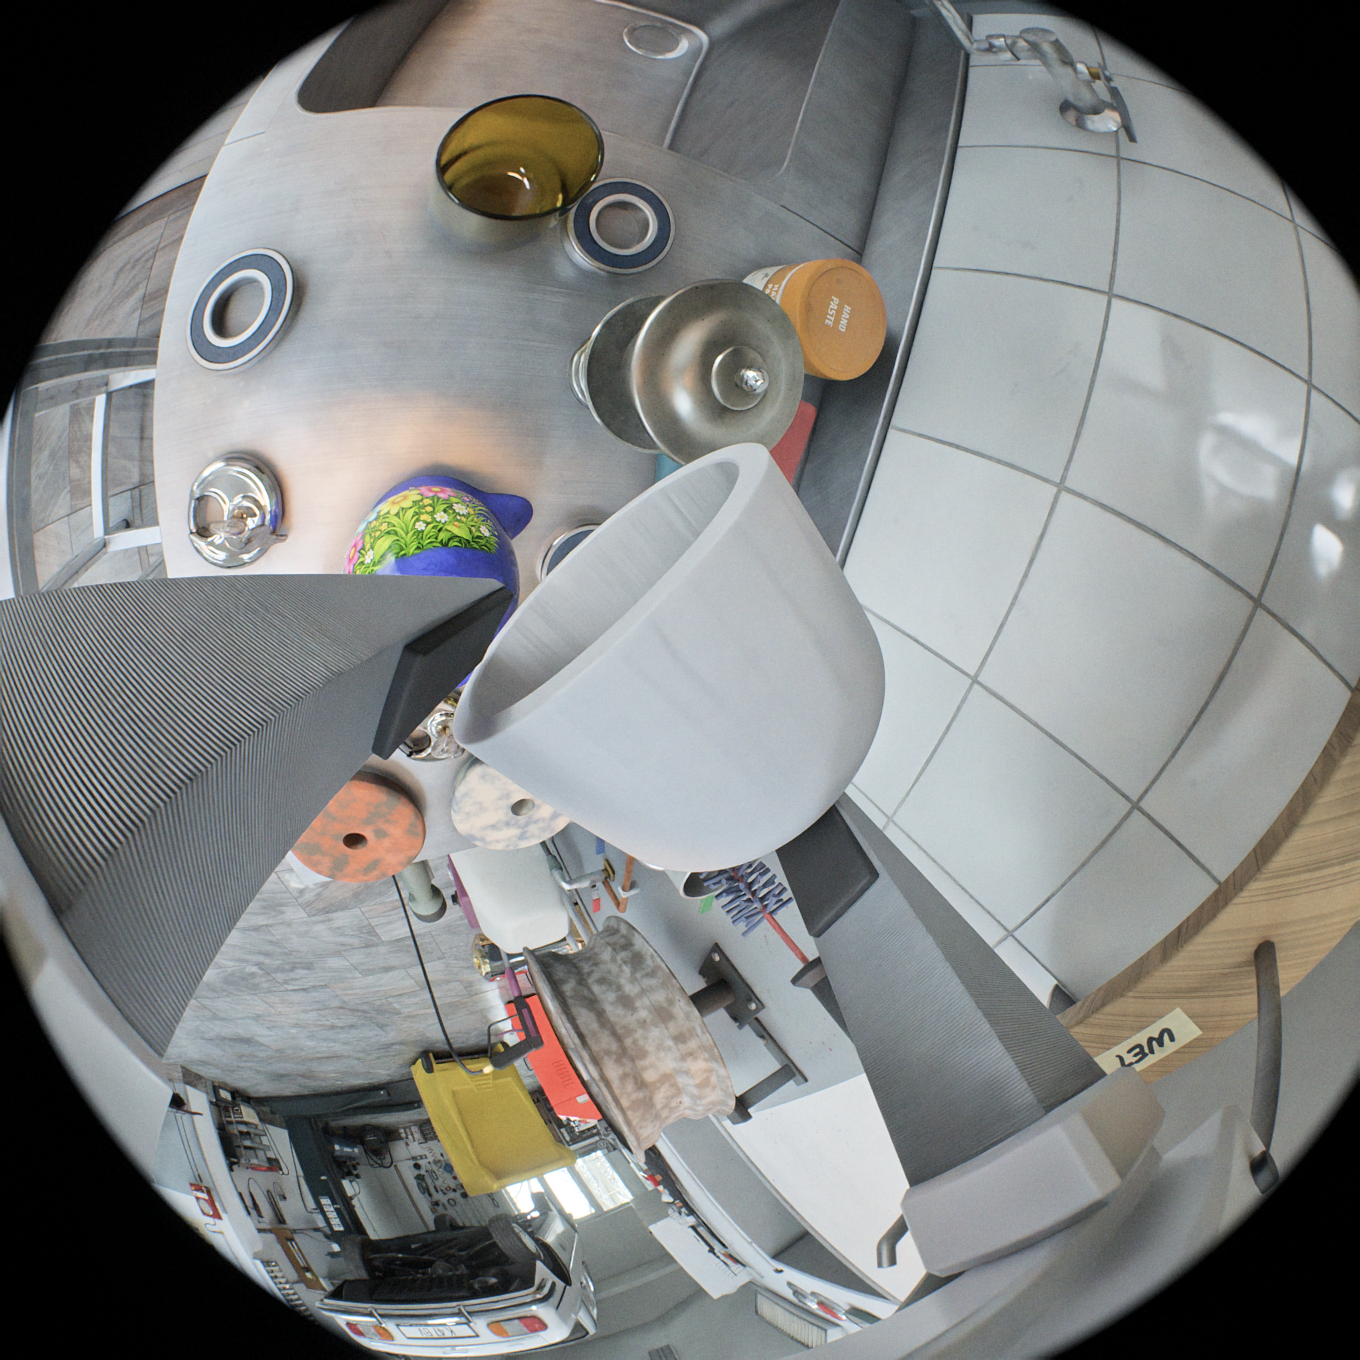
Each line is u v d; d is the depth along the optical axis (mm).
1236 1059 60
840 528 371
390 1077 2417
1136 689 207
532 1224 2061
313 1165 1411
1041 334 200
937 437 290
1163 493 170
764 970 592
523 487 270
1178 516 166
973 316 234
